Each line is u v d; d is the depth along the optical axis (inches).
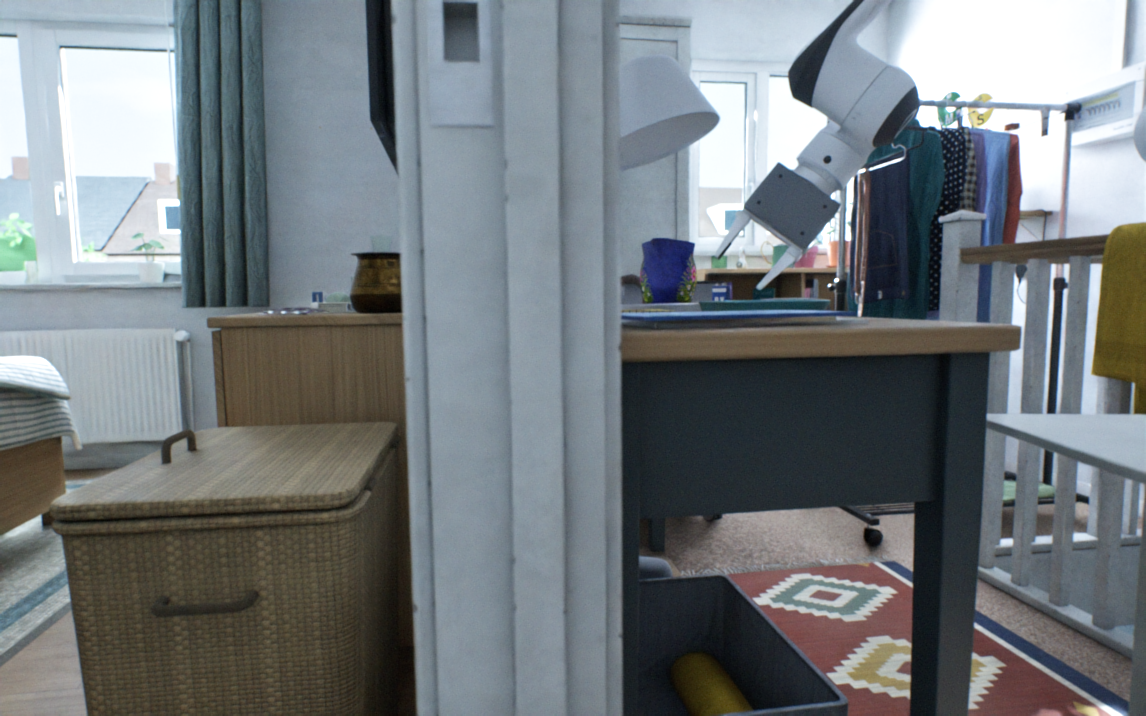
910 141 84.14
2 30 121.50
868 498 23.21
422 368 14.80
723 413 22.10
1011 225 82.40
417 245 14.54
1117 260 56.25
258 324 49.59
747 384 22.13
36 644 61.65
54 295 123.36
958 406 22.91
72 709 51.71
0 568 79.01
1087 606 80.96
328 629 30.76
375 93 53.21
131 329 122.27
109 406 123.00
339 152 128.49
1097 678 54.04
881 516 93.83
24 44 122.23
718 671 36.15
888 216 85.14
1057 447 26.10
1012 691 52.11
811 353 21.28
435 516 14.68
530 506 14.46
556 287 14.09
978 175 81.05
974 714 49.34
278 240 128.33
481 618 15.06
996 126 114.96
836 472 22.93
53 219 125.67
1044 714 49.23
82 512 28.69
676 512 22.18
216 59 117.05
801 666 31.52
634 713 22.24
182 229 121.93
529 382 14.20
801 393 22.45
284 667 30.74
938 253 83.71
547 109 13.72
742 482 22.44
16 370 84.57
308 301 130.22
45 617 66.53
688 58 114.44
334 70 126.96
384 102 56.93
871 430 22.98
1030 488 67.56
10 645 61.16
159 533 29.31
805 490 22.82
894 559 78.66
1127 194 92.84
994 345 22.23
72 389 121.86
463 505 14.76
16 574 77.20
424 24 13.68
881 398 22.92
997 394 71.13
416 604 15.32
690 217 144.25
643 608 40.17
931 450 23.40
